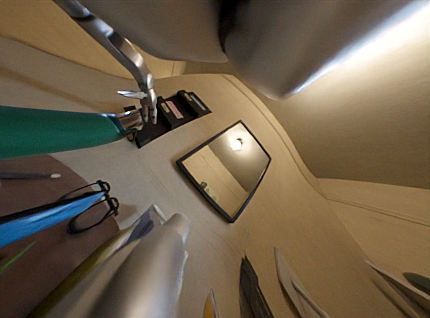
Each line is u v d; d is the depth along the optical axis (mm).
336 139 1055
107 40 208
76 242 211
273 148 1001
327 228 833
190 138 618
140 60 240
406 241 887
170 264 51
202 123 713
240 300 368
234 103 1036
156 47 56
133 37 53
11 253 182
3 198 209
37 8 1105
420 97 854
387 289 776
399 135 936
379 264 851
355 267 745
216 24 61
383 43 820
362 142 1004
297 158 1299
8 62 420
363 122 948
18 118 164
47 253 193
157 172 446
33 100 383
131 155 408
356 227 950
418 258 849
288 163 1055
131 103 519
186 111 696
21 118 164
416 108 872
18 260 181
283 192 787
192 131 647
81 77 477
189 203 448
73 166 325
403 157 986
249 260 419
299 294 466
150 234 62
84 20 198
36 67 438
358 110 928
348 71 876
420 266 835
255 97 1457
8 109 167
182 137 596
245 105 1132
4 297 170
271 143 1024
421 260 845
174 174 483
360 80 875
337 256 718
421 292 687
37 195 225
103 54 1273
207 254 360
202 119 730
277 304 424
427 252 858
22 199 215
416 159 975
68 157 332
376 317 635
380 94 876
